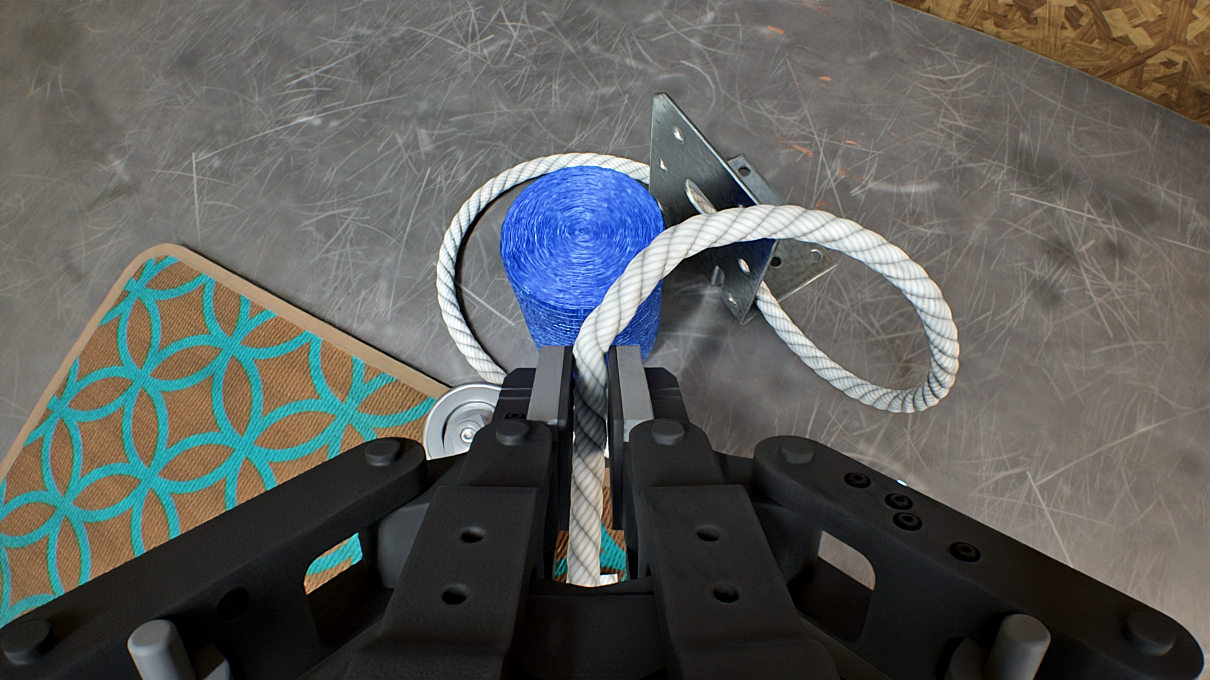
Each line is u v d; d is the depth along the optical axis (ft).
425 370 0.821
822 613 0.289
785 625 0.180
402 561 0.295
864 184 0.893
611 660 0.192
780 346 0.816
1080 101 0.938
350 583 0.303
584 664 0.190
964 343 0.809
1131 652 0.179
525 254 0.592
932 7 1.011
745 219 0.430
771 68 0.968
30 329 0.865
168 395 0.804
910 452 0.765
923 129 0.923
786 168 0.905
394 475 0.281
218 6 1.074
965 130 0.921
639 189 0.611
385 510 0.277
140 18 1.081
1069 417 0.770
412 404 0.789
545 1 1.032
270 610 0.233
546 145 0.931
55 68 1.054
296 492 0.266
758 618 0.183
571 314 0.583
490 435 0.317
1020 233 0.860
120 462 0.774
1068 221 0.865
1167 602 0.686
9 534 0.744
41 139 0.993
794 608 0.186
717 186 0.653
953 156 0.906
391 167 0.929
